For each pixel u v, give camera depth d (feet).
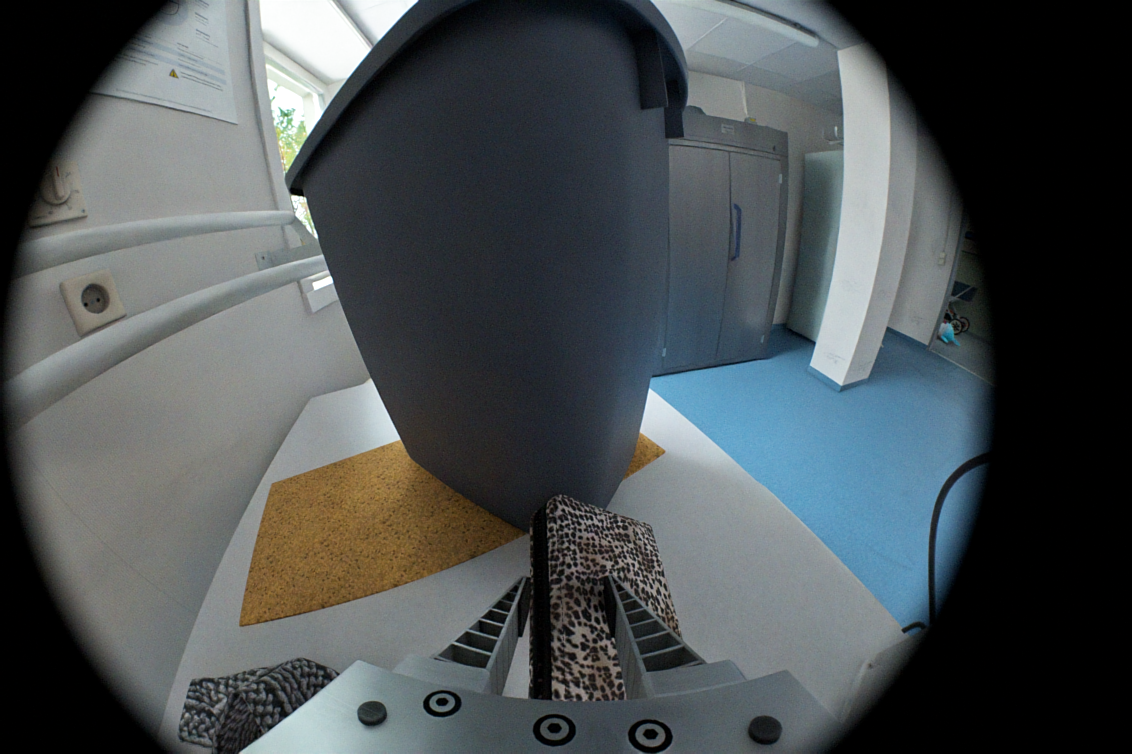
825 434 3.707
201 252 1.127
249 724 0.302
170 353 0.956
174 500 0.860
